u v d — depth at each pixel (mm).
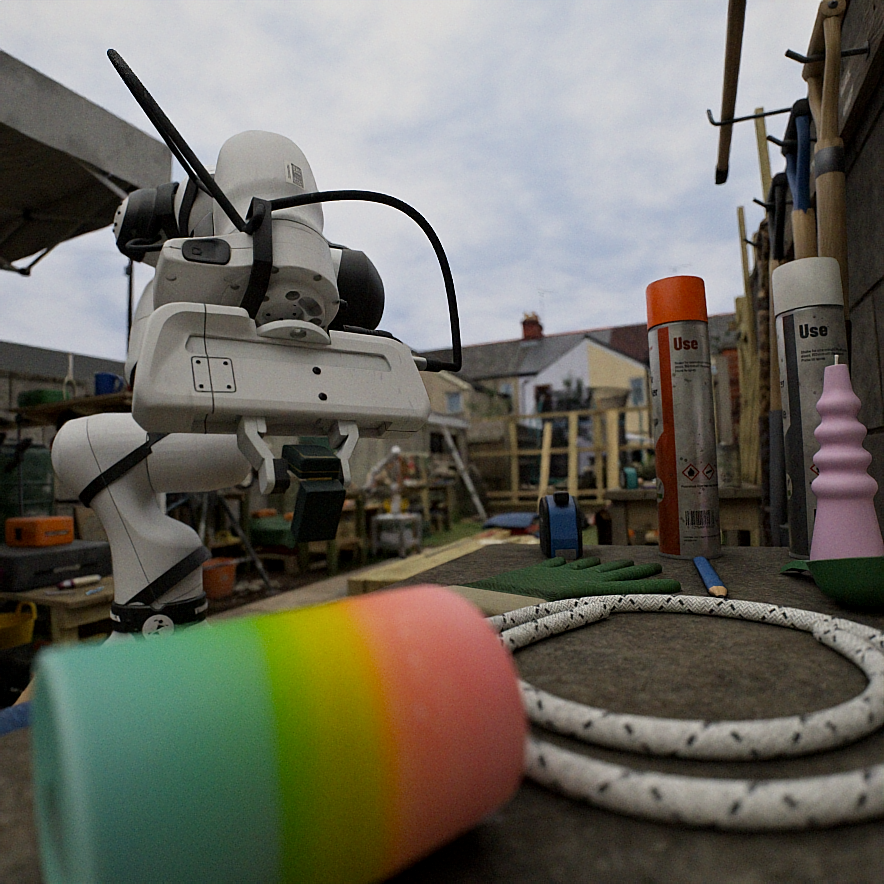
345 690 113
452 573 545
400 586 491
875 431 884
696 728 182
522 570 501
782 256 1136
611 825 149
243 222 384
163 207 725
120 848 77
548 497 637
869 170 803
